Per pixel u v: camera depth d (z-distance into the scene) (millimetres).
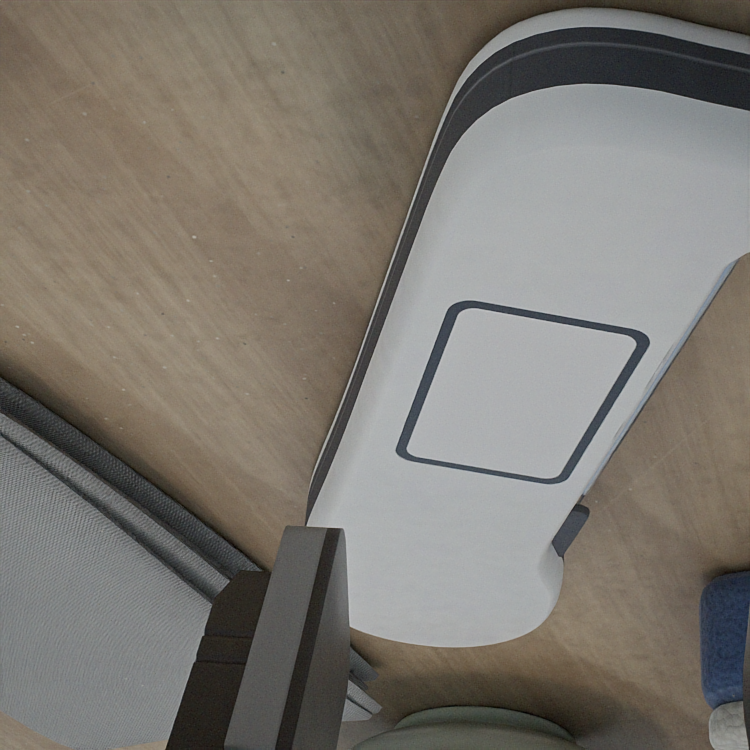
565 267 179
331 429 251
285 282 223
